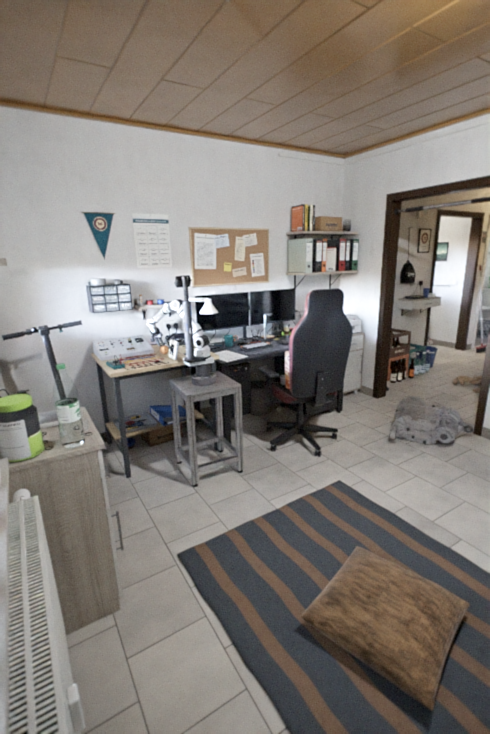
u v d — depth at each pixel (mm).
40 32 1694
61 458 1402
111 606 1659
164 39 1771
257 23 1668
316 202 3881
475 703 1298
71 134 2651
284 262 3837
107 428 3126
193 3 1527
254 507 2359
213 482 2634
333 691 1345
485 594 1709
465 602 1581
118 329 3117
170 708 1312
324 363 2695
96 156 2761
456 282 5956
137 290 3128
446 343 6266
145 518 2283
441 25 1717
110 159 2813
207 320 3336
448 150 3047
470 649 1475
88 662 1470
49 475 1397
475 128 2854
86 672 1434
